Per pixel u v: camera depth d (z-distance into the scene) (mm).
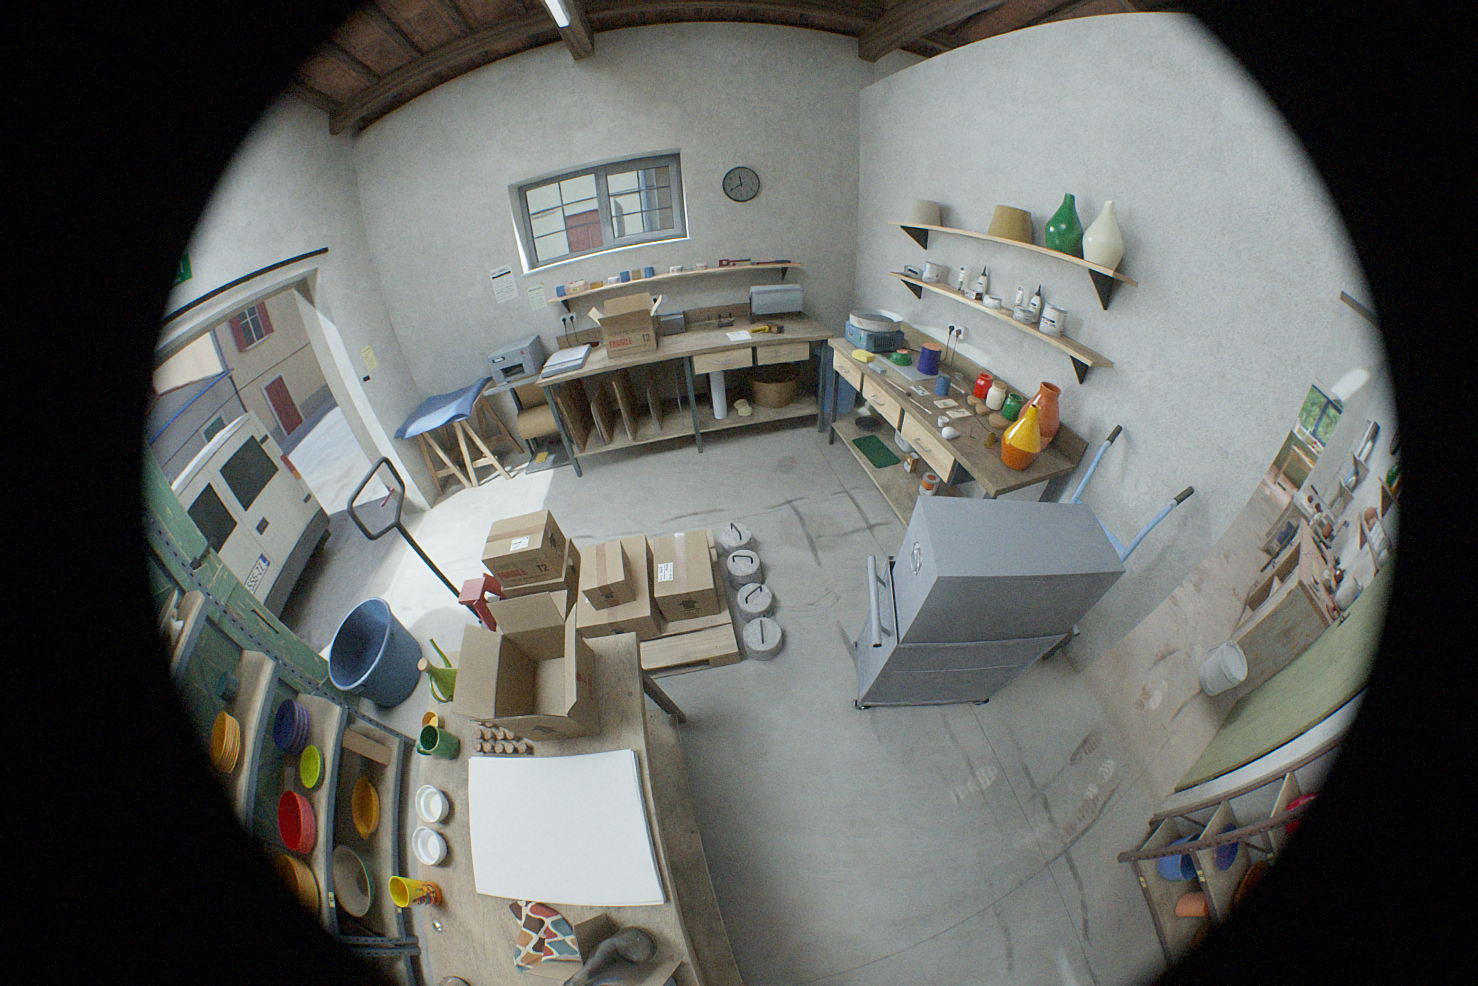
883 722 1370
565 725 609
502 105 1256
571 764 602
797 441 3048
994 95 943
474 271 2030
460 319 2215
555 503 2530
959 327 1898
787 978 505
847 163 2296
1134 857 471
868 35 1371
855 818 1051
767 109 1884
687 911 654
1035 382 1497
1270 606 734
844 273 2970
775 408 3048
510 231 1959
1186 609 1430
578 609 1476
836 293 3083
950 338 2057
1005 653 972
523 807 495
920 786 1121
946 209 1678
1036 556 733
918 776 1157
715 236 2513
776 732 1368
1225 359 537
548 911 316
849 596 1907
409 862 518
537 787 542
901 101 1538
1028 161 1015
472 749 591
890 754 1252
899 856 897
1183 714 938
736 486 2630
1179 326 688
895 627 981
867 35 1379
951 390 1828
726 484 2649
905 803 1074
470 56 753
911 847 919
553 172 1827
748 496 2545
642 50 1323
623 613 1474
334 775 443
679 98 1686
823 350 2648
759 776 1216
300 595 1502
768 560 2117
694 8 1115
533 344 2376
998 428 1528
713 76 1612
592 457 2975
